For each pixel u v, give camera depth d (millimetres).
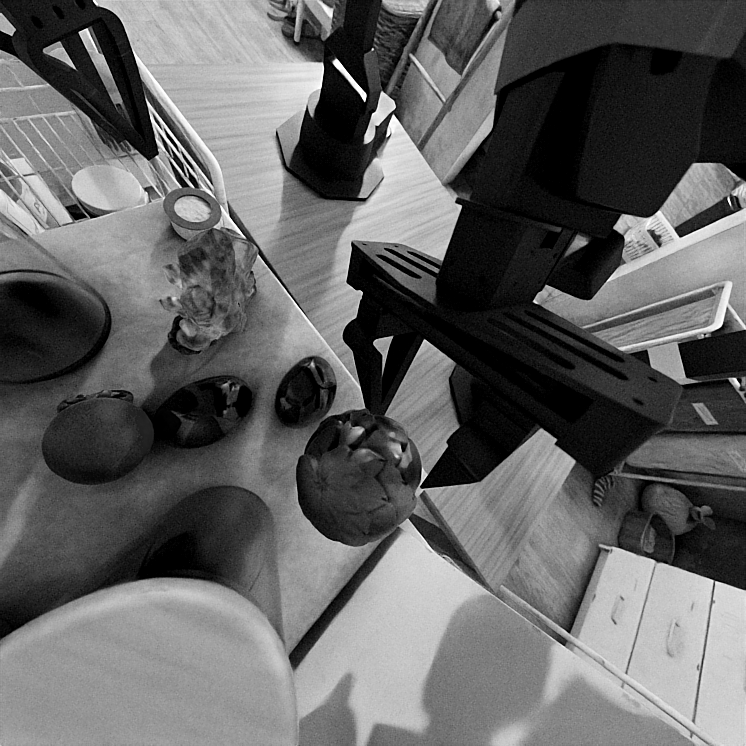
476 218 101
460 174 1919
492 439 105
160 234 283
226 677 82
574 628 1303
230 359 277
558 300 1669
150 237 279
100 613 76
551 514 1441
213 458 250
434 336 120
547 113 75
